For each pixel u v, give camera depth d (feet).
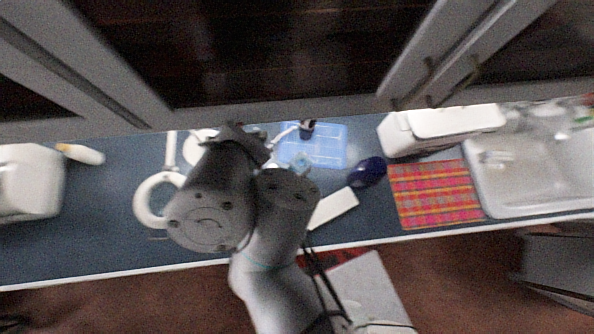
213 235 0.820
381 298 2.756
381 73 1.473
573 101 3.501
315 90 1.448
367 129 3.295
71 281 2.578
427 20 0.826
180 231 0.795
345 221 2.886
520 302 5.211
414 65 1.052
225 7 0.868
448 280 5.299
